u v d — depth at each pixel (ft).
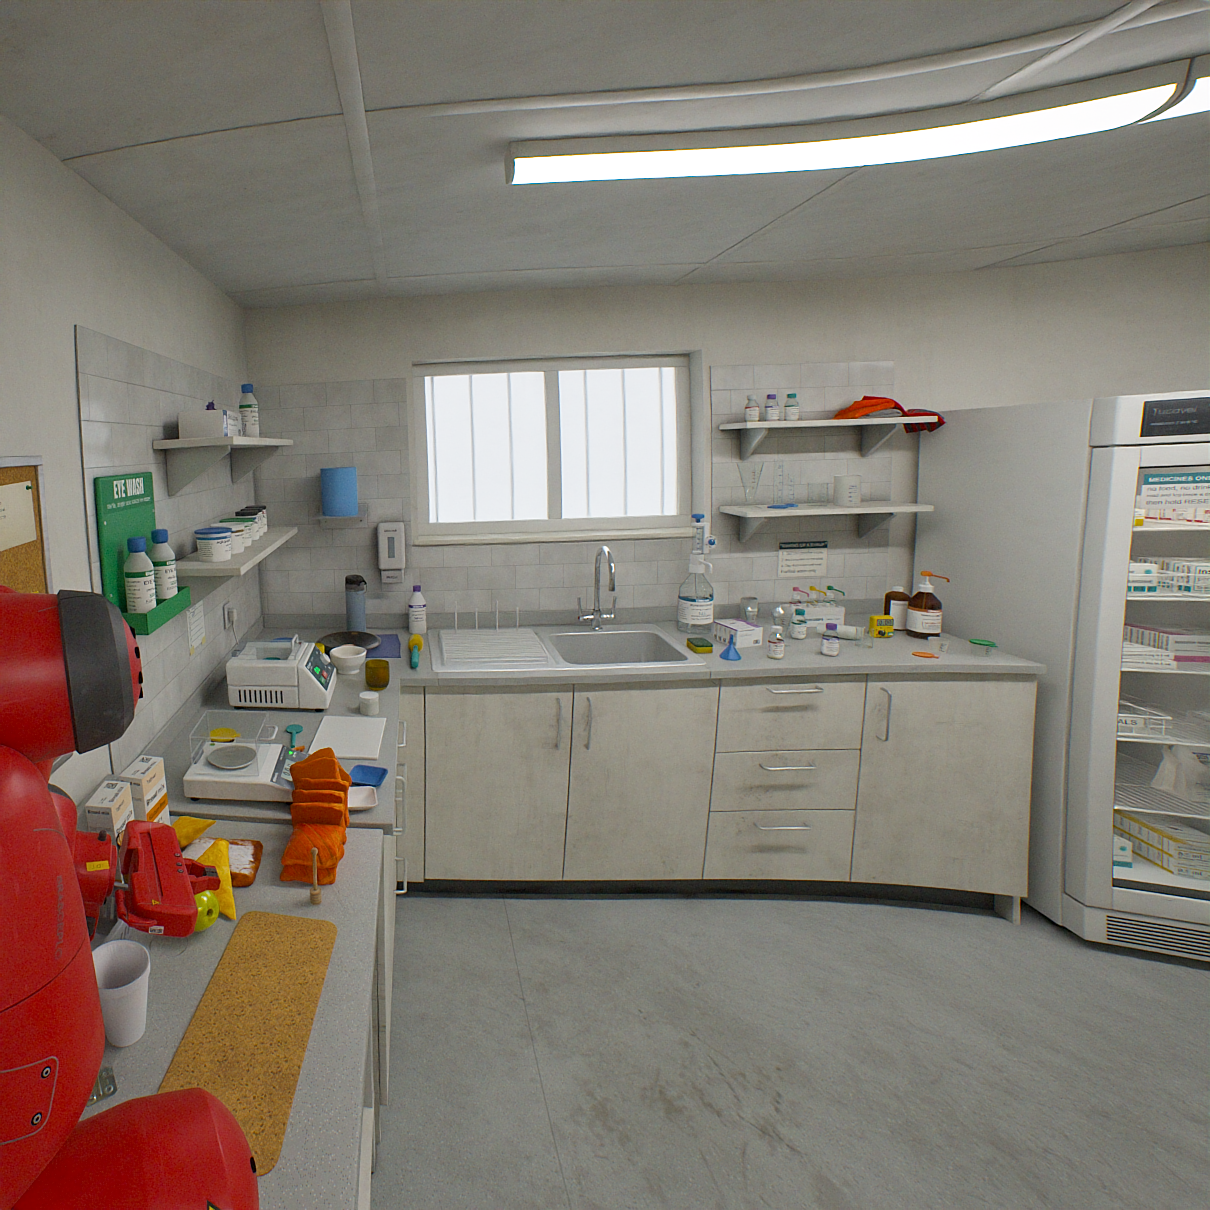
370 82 3.225
